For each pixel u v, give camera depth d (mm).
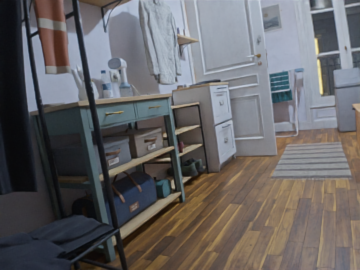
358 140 2535
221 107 2680
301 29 3959
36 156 1422
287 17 4026
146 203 1676
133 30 2217
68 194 1582
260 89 2805
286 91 3963
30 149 770
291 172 2224
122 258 1077
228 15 2833
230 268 1119
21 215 1315
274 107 4375
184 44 2887
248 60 2816
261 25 2679
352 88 3358
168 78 2214
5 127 732
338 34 3754
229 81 2971
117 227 1063
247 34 2770
